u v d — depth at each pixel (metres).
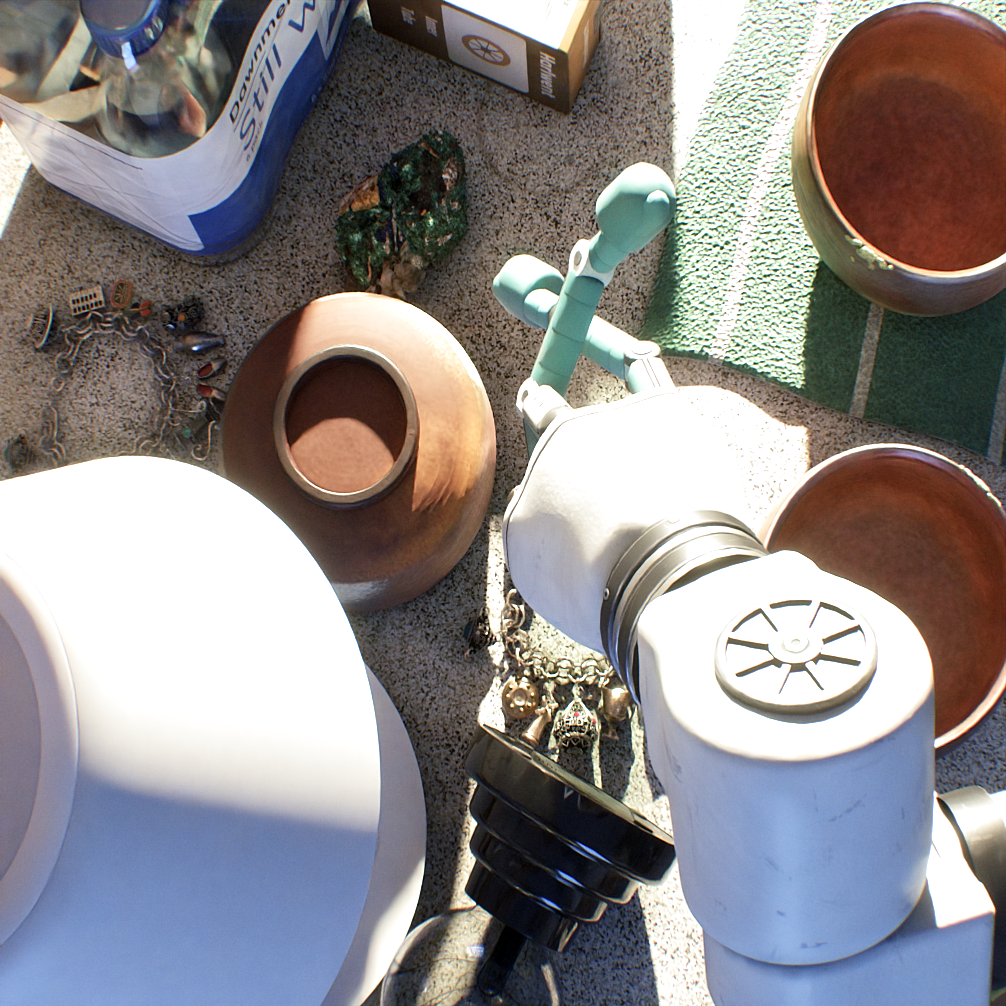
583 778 0.860
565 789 0.763
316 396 0.827
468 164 0.917
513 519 0.649
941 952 0.561
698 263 0.901
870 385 0.888
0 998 0.502
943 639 0.854
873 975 0.559
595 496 0.625
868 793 0.518
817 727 0.517
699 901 0.557
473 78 0.925
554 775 0.779
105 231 0.918
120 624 0.518
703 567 0.594
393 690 0.873
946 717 0.840
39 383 0.905
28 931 0.495
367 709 0.585
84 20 0.708
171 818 0.515
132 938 0.514
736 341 0.893
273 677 0.557
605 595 0.611
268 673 0.556
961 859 0.576
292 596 0.583
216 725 0.532
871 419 0.885
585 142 0.917
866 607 0.554
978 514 0.829
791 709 0.520
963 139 0.894
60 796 0.497
